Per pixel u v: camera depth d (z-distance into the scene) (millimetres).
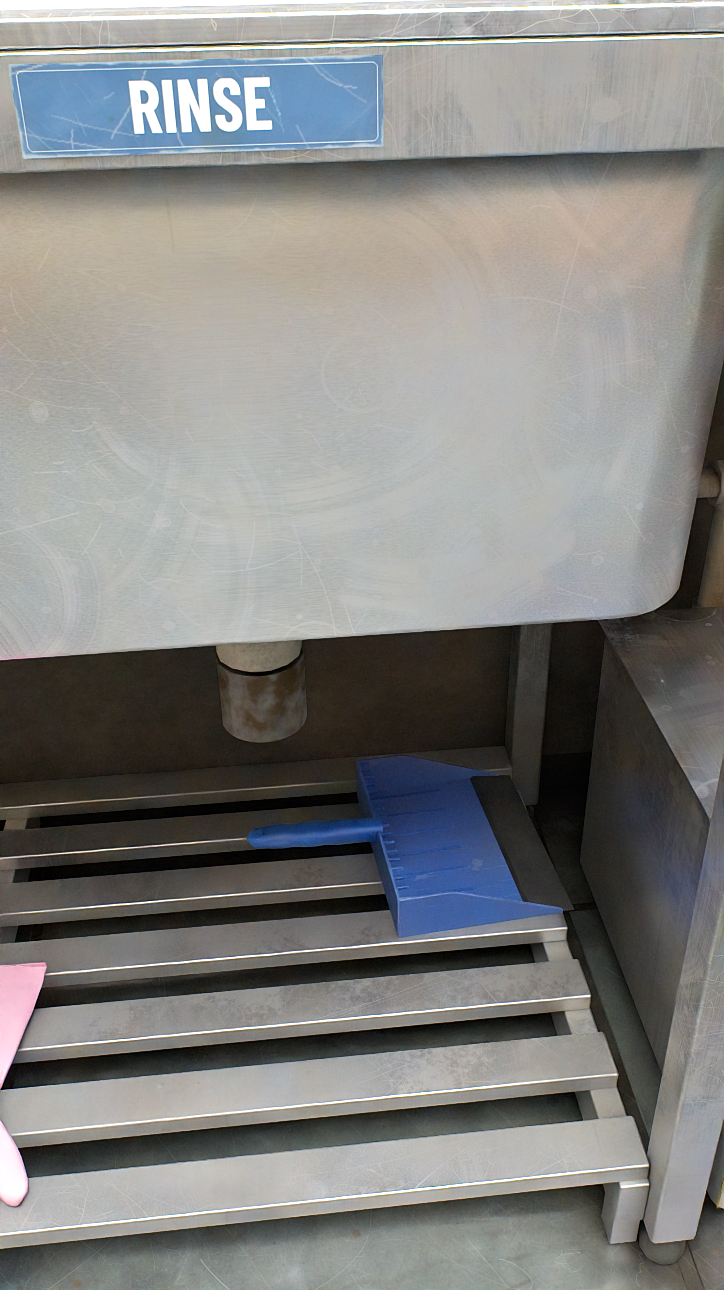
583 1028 959
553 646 1258
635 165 467
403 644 1236
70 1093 892
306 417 512
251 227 464
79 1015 958
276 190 457
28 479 515
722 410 1129
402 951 1028
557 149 416
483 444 529
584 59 401
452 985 979
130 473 518
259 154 406
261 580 557
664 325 506
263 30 386
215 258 470
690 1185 812
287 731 865
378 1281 861
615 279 492
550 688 1288
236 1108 878
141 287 473
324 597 566
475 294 489
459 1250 880
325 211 464
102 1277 867
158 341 486
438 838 1136
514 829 1146
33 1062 1037
